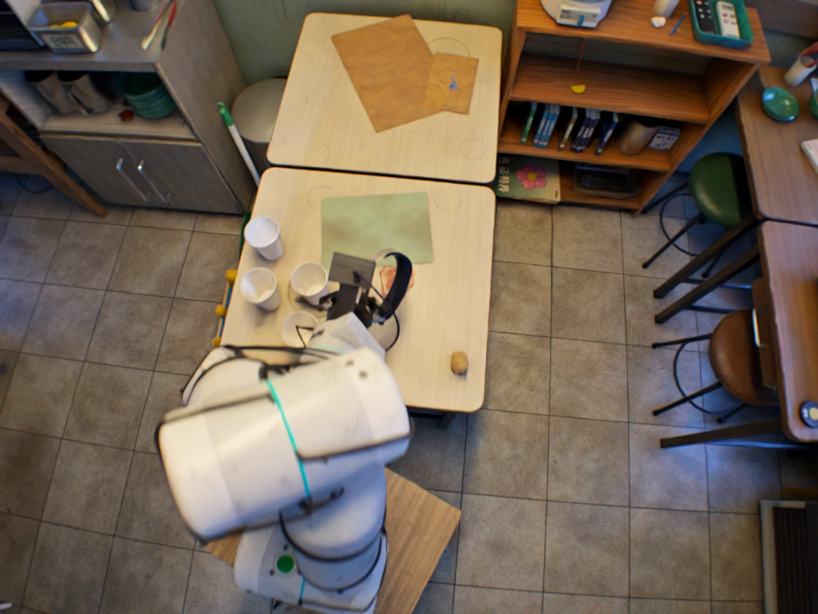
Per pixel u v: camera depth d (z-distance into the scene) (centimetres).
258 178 166.0
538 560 162.0
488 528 165.3
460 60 142.2
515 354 186.5
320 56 142.3
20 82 143.1
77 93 147.0
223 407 35.5
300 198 125.4
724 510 167.8
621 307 193.8
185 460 32.4
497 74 140.9
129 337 185.8
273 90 171.0
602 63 155.4
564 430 177.1
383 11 149.3
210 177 173.0
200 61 146.9
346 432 36.4
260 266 118.8
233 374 45.8
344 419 36.5
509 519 166.4
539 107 168.6
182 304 190.8
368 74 139.8
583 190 196.8
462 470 171.8
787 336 115.1
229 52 165.9
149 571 157.7
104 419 174.8
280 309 115.1
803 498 169.1
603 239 204.0
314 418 35.8
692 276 199.0
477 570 160.7
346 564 48.6
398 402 38.4
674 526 166.0
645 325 191.4
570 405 180.2
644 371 185.0
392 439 38.1
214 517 33.0
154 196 189.7
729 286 179.4
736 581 159.5
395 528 103.4
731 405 180.9
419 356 111.9
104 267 195.6
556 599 157.8
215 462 32.8
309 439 35.3
